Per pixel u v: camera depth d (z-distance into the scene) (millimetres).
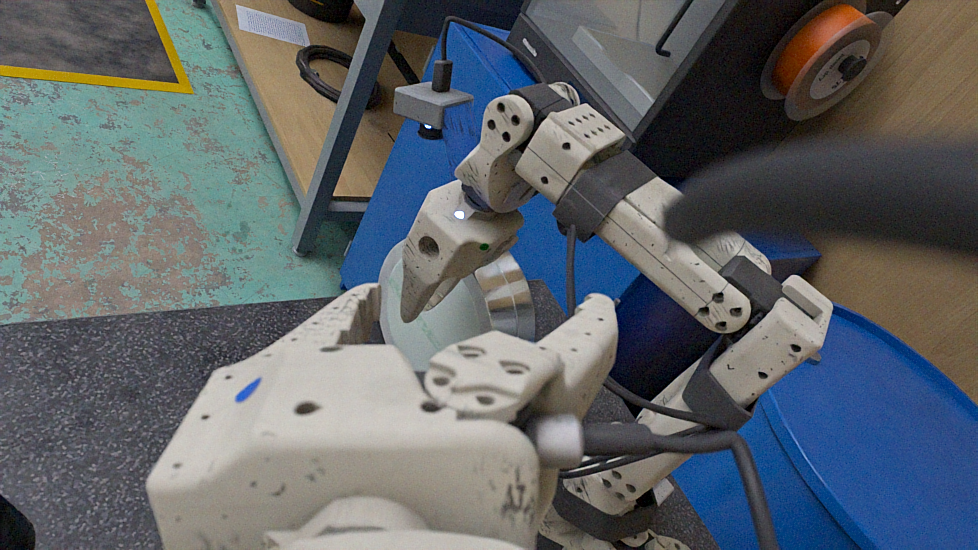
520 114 297
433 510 105
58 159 1705
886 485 834
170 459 105
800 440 789
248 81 2068
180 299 1574
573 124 302
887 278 1248
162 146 1915
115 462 383
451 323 470
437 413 103
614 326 165
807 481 769
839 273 1318
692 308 288
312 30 2416
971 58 1121
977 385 1144
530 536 109
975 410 1092
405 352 518
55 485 361
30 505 349
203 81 2228
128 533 361
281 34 2289
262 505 103
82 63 1996
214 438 109
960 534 832
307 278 1810
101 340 432
